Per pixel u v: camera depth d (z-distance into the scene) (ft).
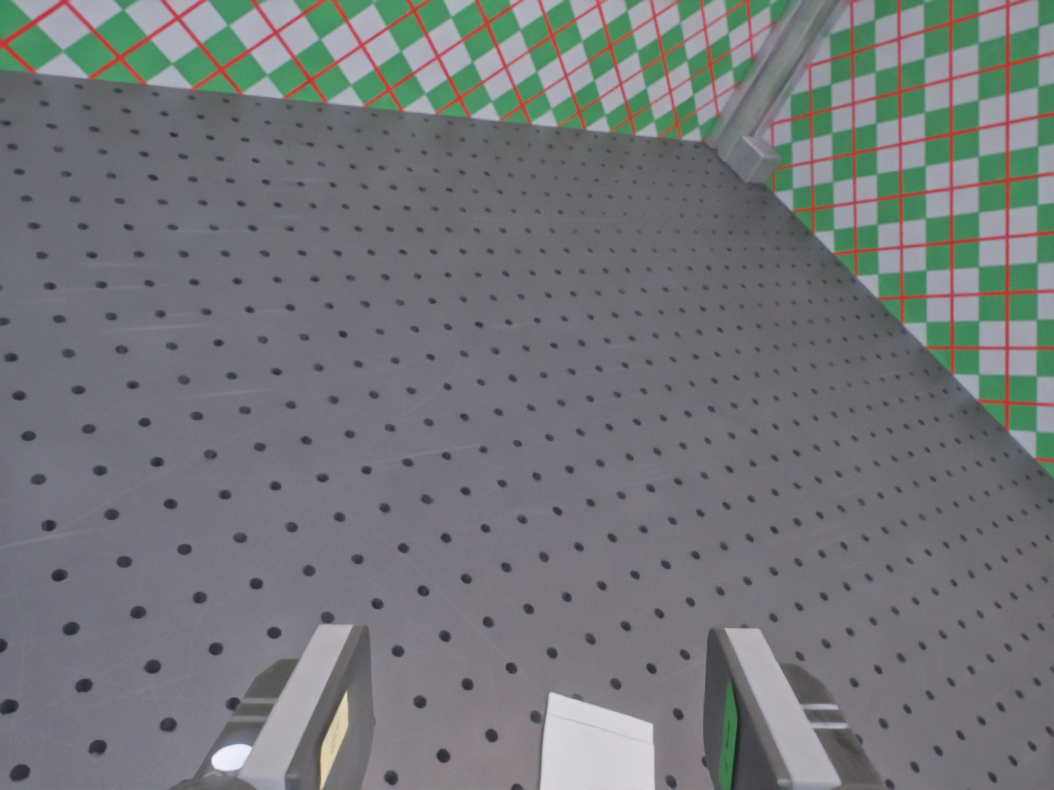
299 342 1.627
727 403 2.053
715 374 2.120
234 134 2.018
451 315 1.868
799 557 1.768
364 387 1.613
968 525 2.100
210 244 1.719
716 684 0.391
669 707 1.386
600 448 1.758
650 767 1.284
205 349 1.523
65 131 1.784
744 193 2.992
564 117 2.747
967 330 2.596
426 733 1.196
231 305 1.624
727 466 1.888
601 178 2.628
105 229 1.632
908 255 2.721
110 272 1.561
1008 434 2.519
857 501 1.986
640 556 1.593
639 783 1.259
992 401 2.559
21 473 1.226
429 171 2.252
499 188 2.336
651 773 1.278
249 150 1.997
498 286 2.014
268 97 2.191
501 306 1.964
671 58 2.775
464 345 1.815
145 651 1.123
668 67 2.799
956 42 2.531
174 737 1.065
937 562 1.945
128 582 1.178
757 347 2.294
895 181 2.729
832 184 2.911
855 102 2.811
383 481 1.475
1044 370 2.433
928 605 1.826
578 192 2.503
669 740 1.343
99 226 1.631
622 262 2.322
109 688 1.075
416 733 1.191
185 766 1.048
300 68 2.176
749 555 1.712
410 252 1.969
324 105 2.274
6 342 1.368
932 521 2.050
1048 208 2.379
